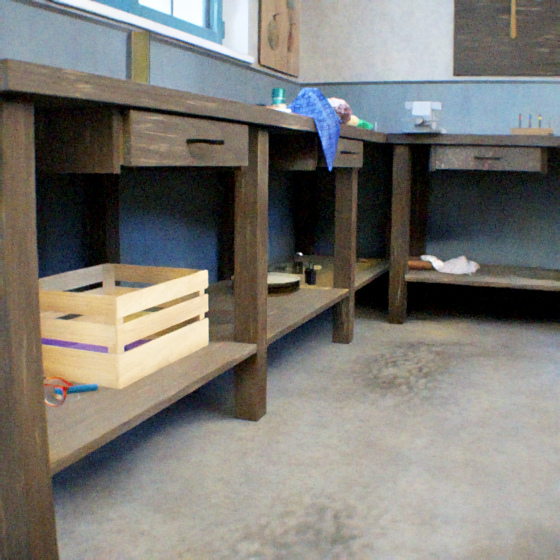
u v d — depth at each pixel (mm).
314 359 2537
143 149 1252
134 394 1446
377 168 3632
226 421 1908
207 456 1671
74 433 1222
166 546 1254
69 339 1510
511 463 1622
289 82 3571
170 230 2547
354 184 2678
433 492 1481
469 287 3546
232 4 3055
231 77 2930
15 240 982
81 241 2056
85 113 1209
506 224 3433
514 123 3347
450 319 3215
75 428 1246
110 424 1272
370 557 1224
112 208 2016
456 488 1498
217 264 2931
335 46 3616
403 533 1308
